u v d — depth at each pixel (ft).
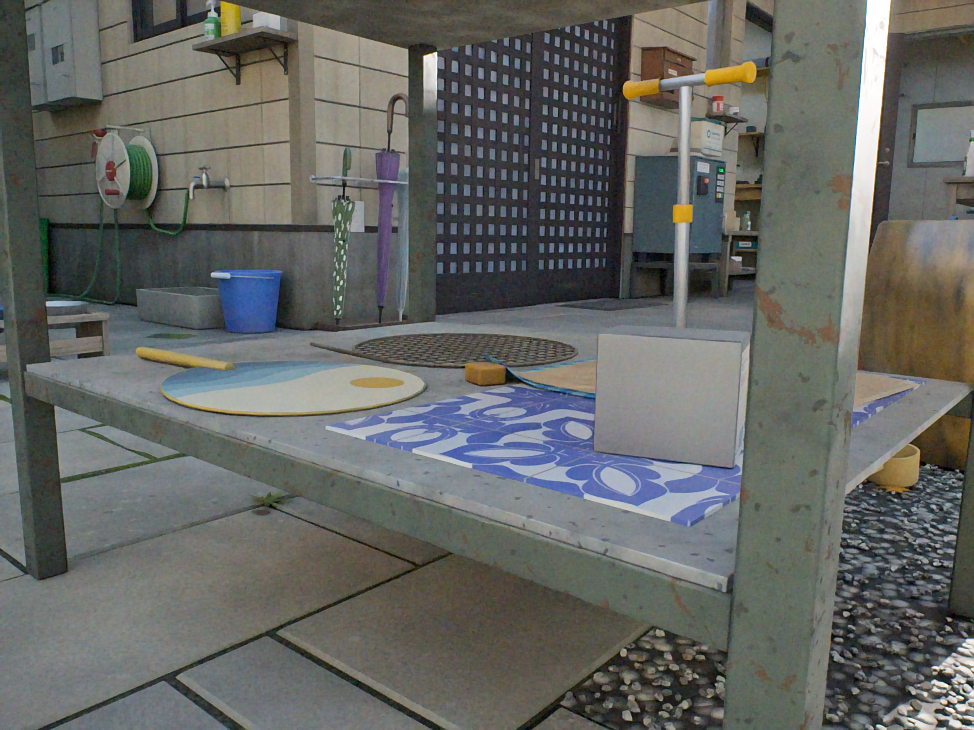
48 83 12.519
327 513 3.408
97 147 11.984
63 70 12.115
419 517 1.406
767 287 0.940
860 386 2.314
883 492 3.848
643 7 3.110
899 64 20.390
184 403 1.965
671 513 1.257
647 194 15.071
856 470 1.537
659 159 14.823
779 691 0.991
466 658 2.258
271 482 1.698
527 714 2.005
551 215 13.730
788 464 0.949
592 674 2.214
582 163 14.271
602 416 1.584
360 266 10.203
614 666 2.209
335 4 3.141
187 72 10.662
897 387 2.338
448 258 11.639
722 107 17.085
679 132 5.131
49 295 13.786
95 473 3.864
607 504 1.316
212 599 2.585
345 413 1.948
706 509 1.278
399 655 2.268
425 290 3.970
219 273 9.051
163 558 2.899
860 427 1.894
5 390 5.821
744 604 1.008
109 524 3.225
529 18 3.302
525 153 12.755
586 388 2.206
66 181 13.524
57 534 2.715
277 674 2.159
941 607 2.637
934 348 4.050
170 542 3.050
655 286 16.387
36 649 2.251
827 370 0.907
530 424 1.833
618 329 1.629
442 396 2.172
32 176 2.520
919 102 30.159
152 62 11.224
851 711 2.046
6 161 2.457
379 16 3.308
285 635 2.384
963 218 29.681
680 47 16.000
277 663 2.215
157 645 2.290
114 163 11.180
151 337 8.806
